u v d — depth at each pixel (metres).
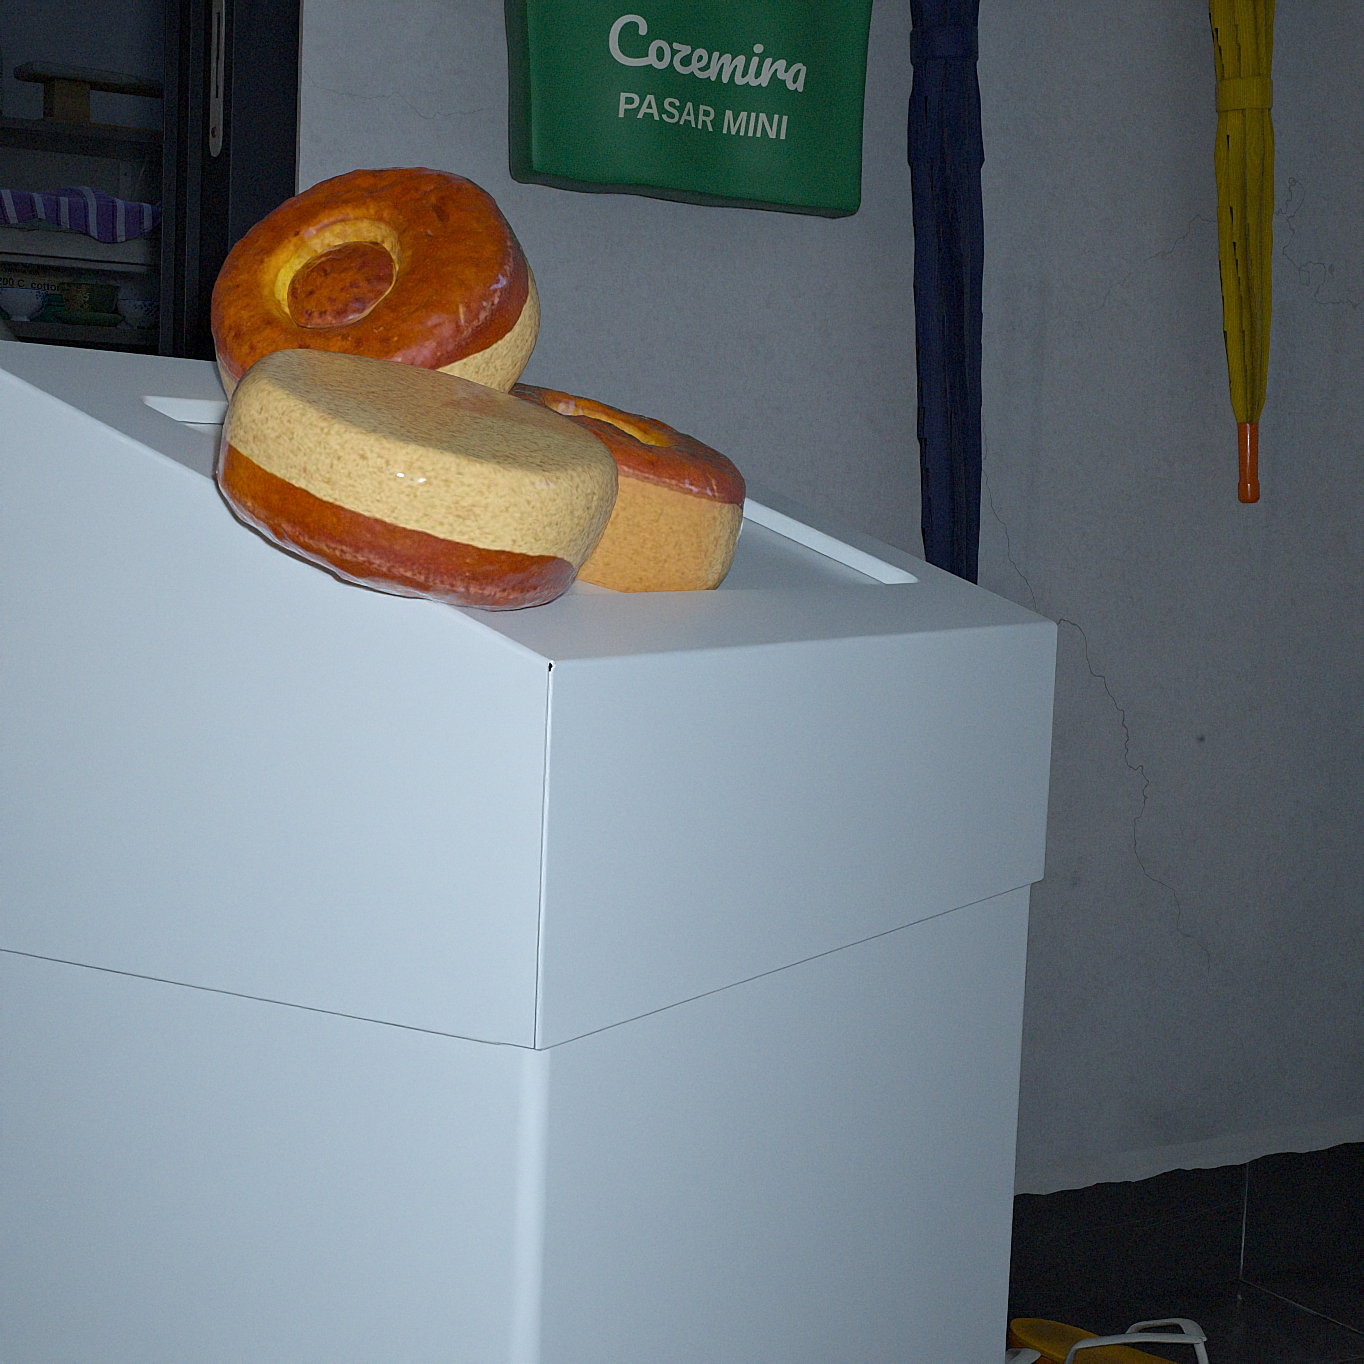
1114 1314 1.692
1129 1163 1.718
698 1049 0.646
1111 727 1.675
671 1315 0.644
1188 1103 1.749
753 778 0.657
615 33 1.360
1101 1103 1.705
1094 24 1.607
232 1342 0.632
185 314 1.356
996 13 1.564
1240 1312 1.707
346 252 0.694
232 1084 0.627
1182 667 1.704
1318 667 1.775
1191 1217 1.749
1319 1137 1.814
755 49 1.401
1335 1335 1.667
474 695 0.574
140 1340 0.650
